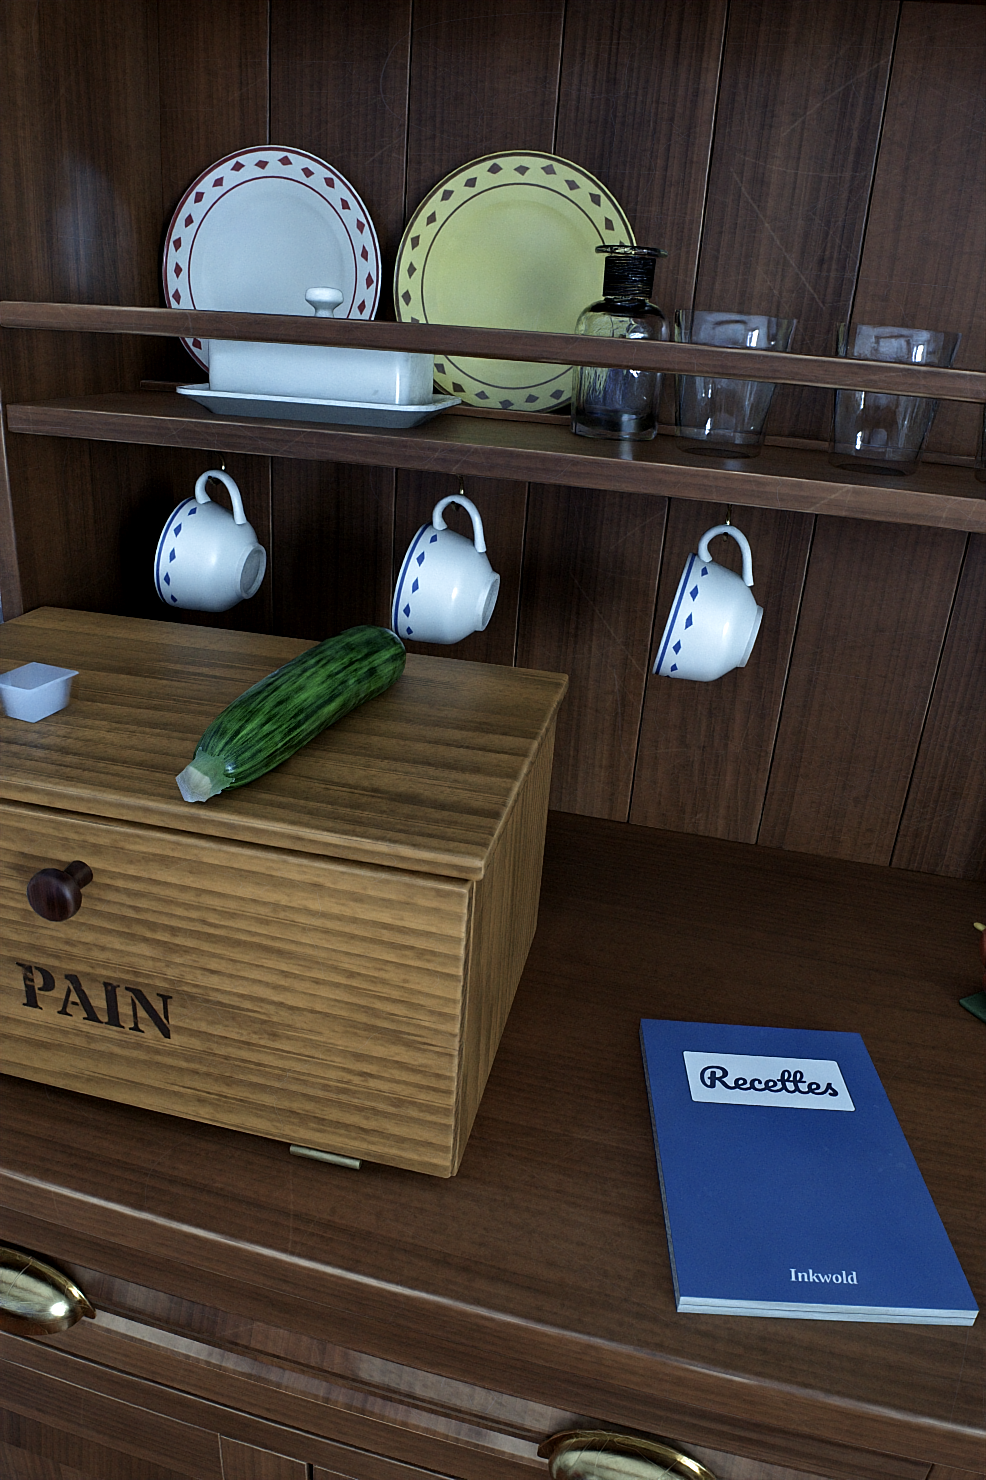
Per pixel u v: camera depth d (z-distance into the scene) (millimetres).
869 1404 435
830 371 566
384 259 817
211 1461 625
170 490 932
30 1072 564
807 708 867
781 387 779
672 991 713
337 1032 503
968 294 724
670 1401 498
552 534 867
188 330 649
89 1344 609
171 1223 504
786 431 790
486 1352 518
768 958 758
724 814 921
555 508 858
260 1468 614
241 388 698
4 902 519
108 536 850
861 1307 470
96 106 738
